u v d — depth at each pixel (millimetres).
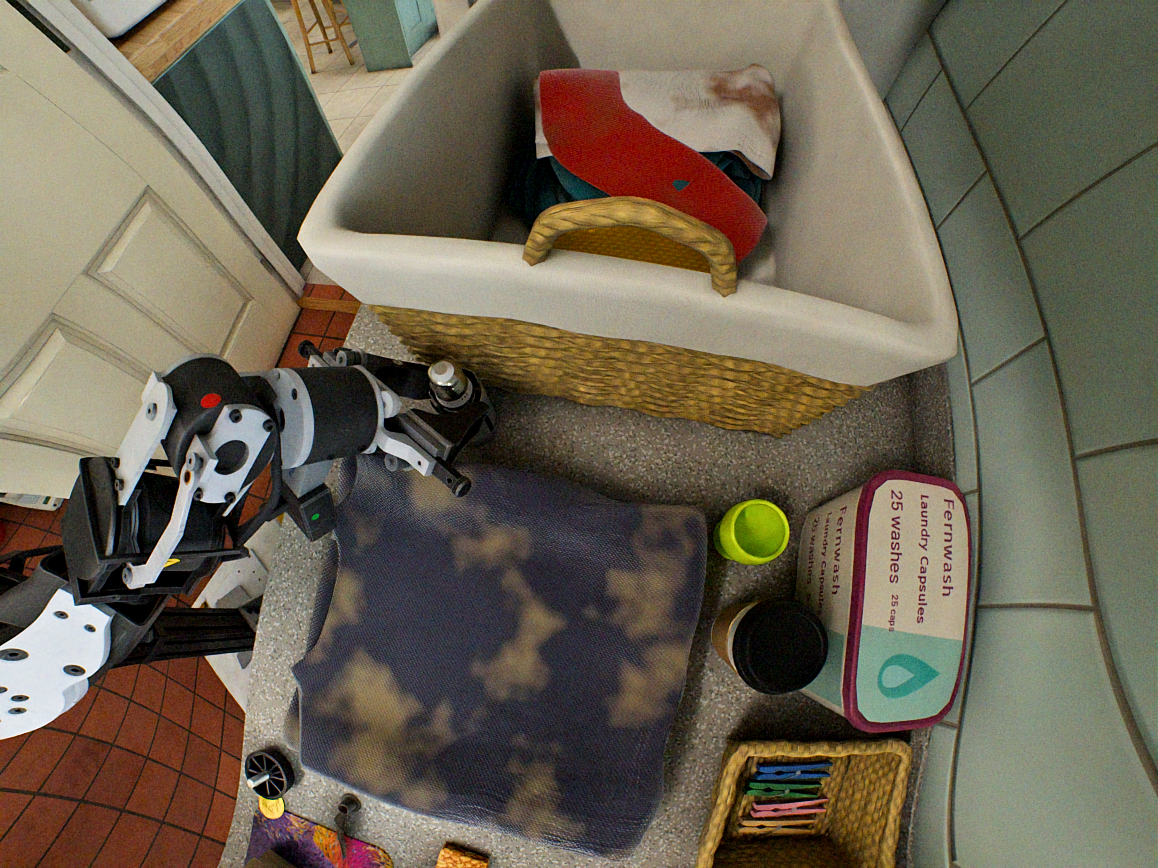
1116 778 165
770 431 395
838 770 312
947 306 202
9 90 549
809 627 264
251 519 249
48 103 577
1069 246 222
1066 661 188
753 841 296
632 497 382
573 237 421
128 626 171
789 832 288
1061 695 187
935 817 237
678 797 319
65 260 620
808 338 212
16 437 605
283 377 214
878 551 274
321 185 1531
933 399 384
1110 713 169
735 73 404
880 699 243
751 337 226
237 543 216
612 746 297
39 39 568
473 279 218
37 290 594
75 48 617
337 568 371
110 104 635
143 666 1112
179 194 815
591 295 215
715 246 169
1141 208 192
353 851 292
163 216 799
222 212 1029
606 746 299
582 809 265
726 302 202
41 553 214
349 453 254
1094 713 173
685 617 304
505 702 327
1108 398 192
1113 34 225
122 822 970
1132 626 167
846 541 300
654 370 316
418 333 317
